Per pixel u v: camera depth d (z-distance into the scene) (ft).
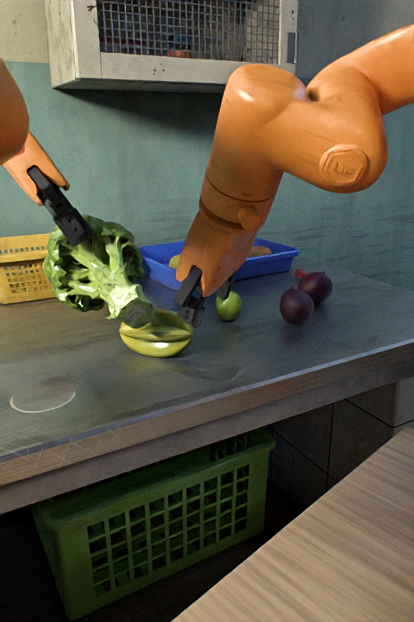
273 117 1.365
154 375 2.160
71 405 1.925
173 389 2.039
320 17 4.462
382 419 2.987
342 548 1.925
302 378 2.192
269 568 1.839
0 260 2.914
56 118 3.630
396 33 1.478
